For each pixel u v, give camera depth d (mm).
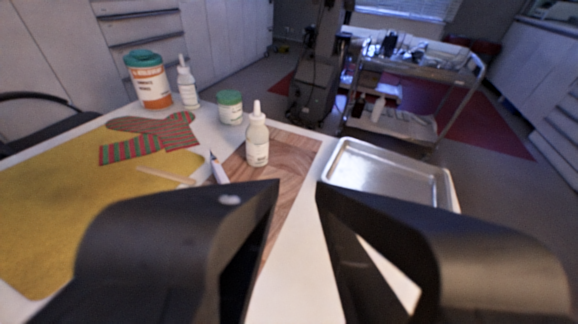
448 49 2376
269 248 384
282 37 4867
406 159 580
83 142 548
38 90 1268
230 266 67
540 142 2289
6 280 311
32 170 466
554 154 2097
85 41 1403
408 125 1991
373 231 50
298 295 332
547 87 2414
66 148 526
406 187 531
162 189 459
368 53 1769
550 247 1382
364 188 516
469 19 3621
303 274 356
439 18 3687
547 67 2502
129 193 444
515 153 2193
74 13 1313
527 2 3261
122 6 1538
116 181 464
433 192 527
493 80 3476
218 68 2719
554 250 1368
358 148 622
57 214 395
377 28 3984
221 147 587
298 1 4355
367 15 3925
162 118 668
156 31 1825
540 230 1478
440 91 3359
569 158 1940
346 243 77
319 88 1999
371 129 1923
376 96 2985
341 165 572
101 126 605
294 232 413
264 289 335
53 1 1216
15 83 1176
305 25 4563
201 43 2332
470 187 1745
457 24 3709
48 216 390
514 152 2206
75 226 381
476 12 3543
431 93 3259
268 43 3880
